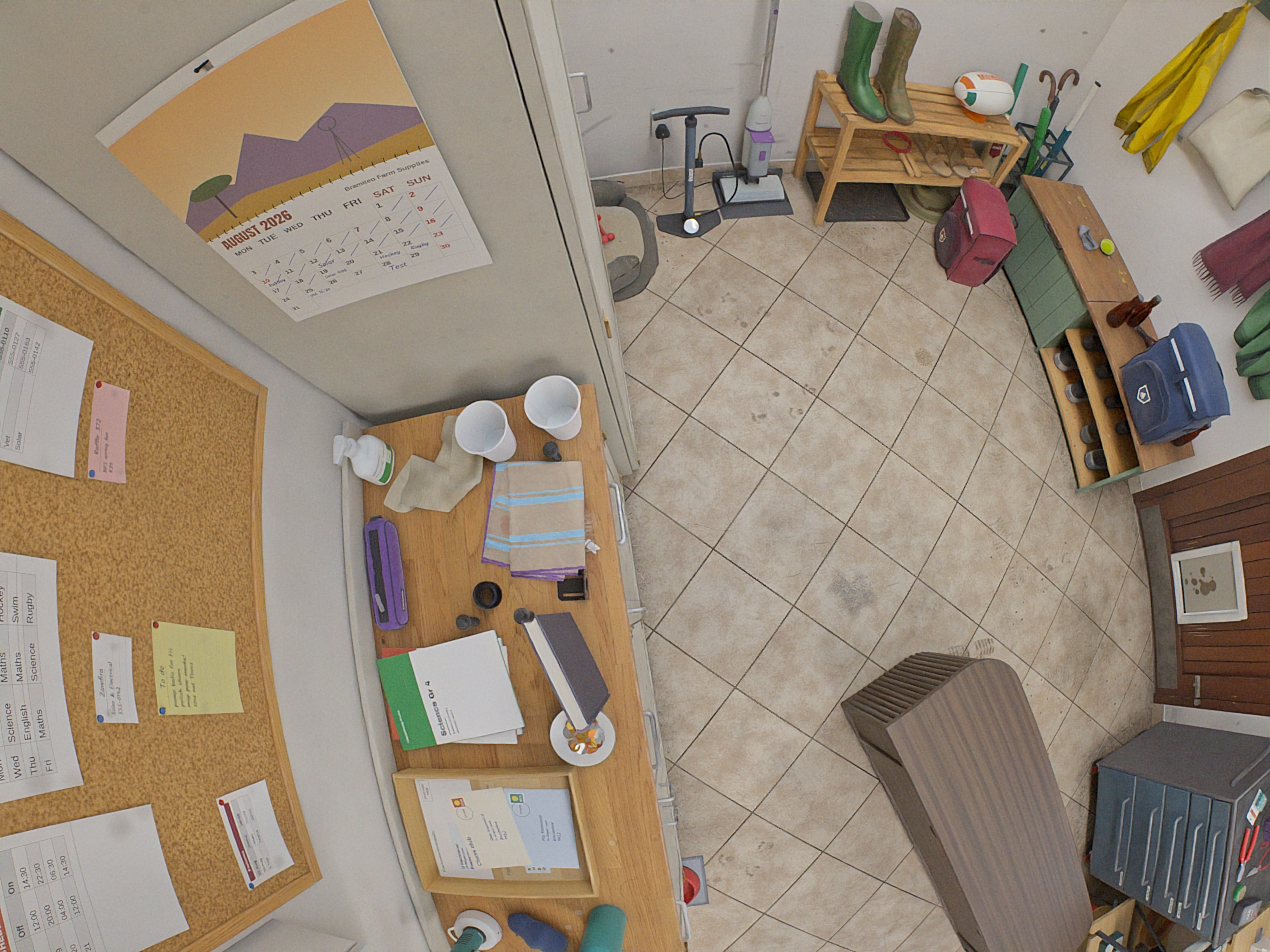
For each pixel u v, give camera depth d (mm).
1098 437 1674
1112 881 1098
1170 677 1408
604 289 1260
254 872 404
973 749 1124
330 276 560
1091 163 1450
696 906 1495
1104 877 1153
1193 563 1340
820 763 1599
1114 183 1364
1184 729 1197
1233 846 614
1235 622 1071
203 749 414
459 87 364
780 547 1766
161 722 363
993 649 1638
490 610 895
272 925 383
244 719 507
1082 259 1468
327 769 666
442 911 764
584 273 703
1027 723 1123
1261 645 923
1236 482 1072
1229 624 1103
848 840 1523
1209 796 769
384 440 972
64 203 261
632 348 1942
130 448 395
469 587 905
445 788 818
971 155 1777
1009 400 1835
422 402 1007
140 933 205
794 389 1881
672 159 1986
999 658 1628
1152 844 955
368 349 770
